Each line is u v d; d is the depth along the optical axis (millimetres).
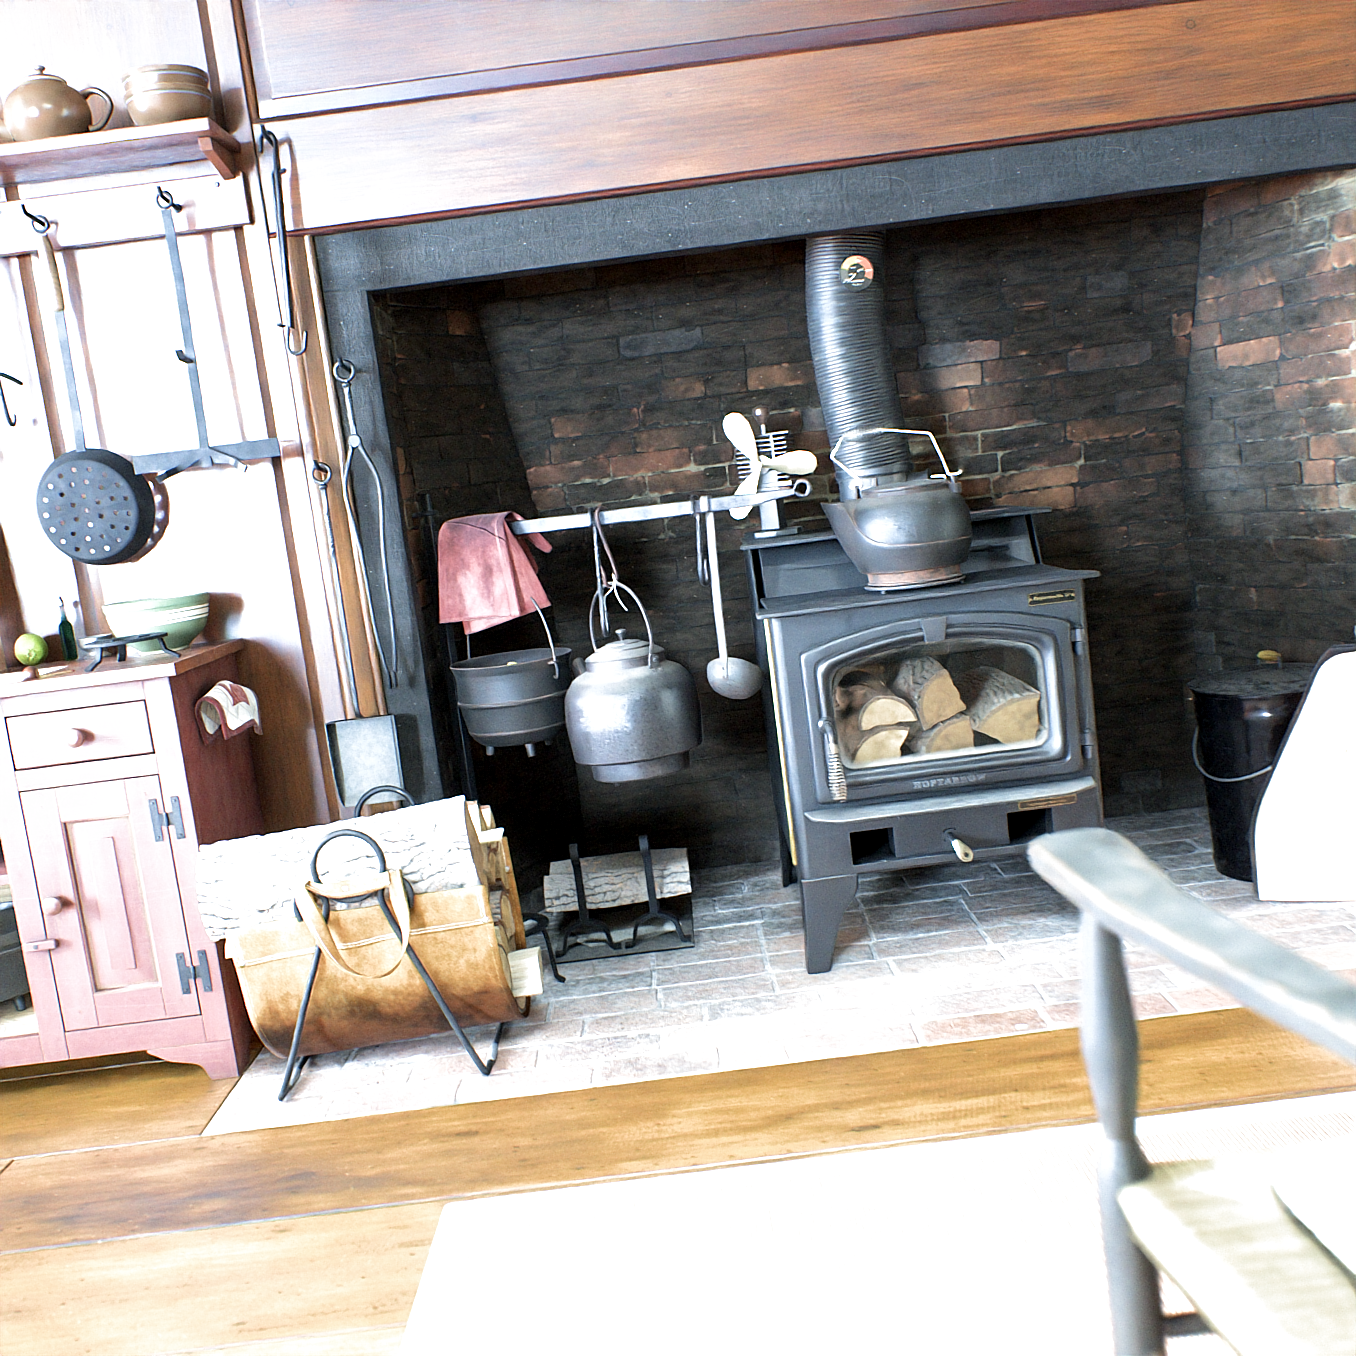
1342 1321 830
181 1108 2455
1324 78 2698
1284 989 709
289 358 2742
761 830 3517
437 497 3077
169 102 2526
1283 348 3053
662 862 3058
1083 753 2650
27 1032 2575
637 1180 1983
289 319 2666
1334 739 2722
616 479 3377
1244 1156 1027
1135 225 3212
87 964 2533
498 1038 2558
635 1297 1699
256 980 2417
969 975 2605
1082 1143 1929
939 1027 2390
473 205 2715
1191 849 3189
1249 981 732
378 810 2862
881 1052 2319
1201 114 2704
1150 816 3494
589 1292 1722
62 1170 2268
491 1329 1671
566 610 3442
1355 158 2738
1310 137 2731
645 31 2685
